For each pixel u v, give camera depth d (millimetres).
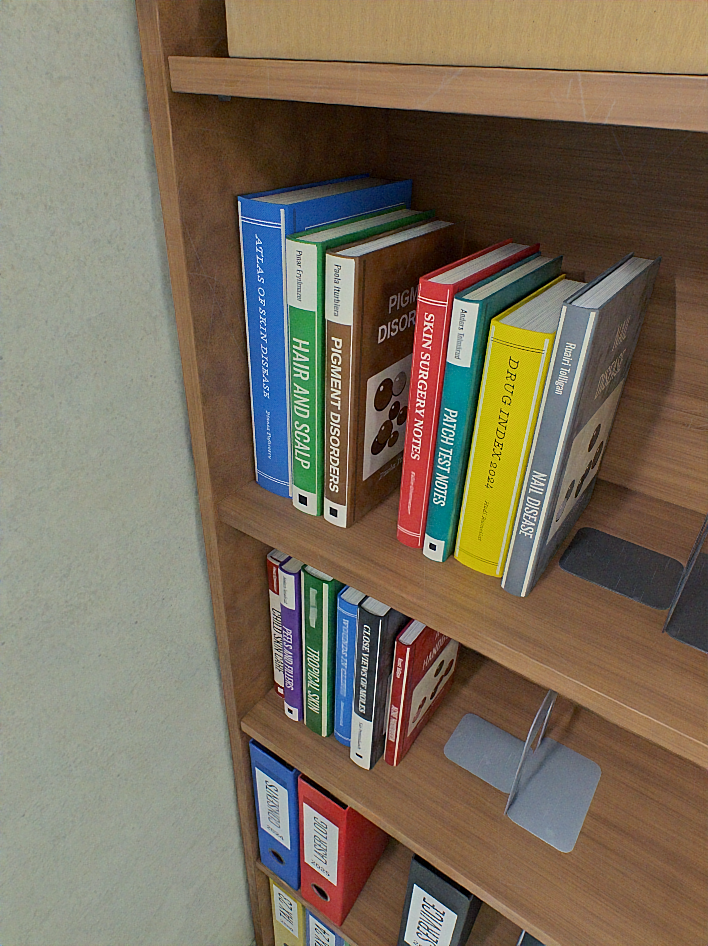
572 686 445
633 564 546
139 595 608
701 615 497
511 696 834
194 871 903
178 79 409
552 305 472
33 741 558
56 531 502
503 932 917
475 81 307
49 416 462
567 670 449
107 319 475
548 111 295
